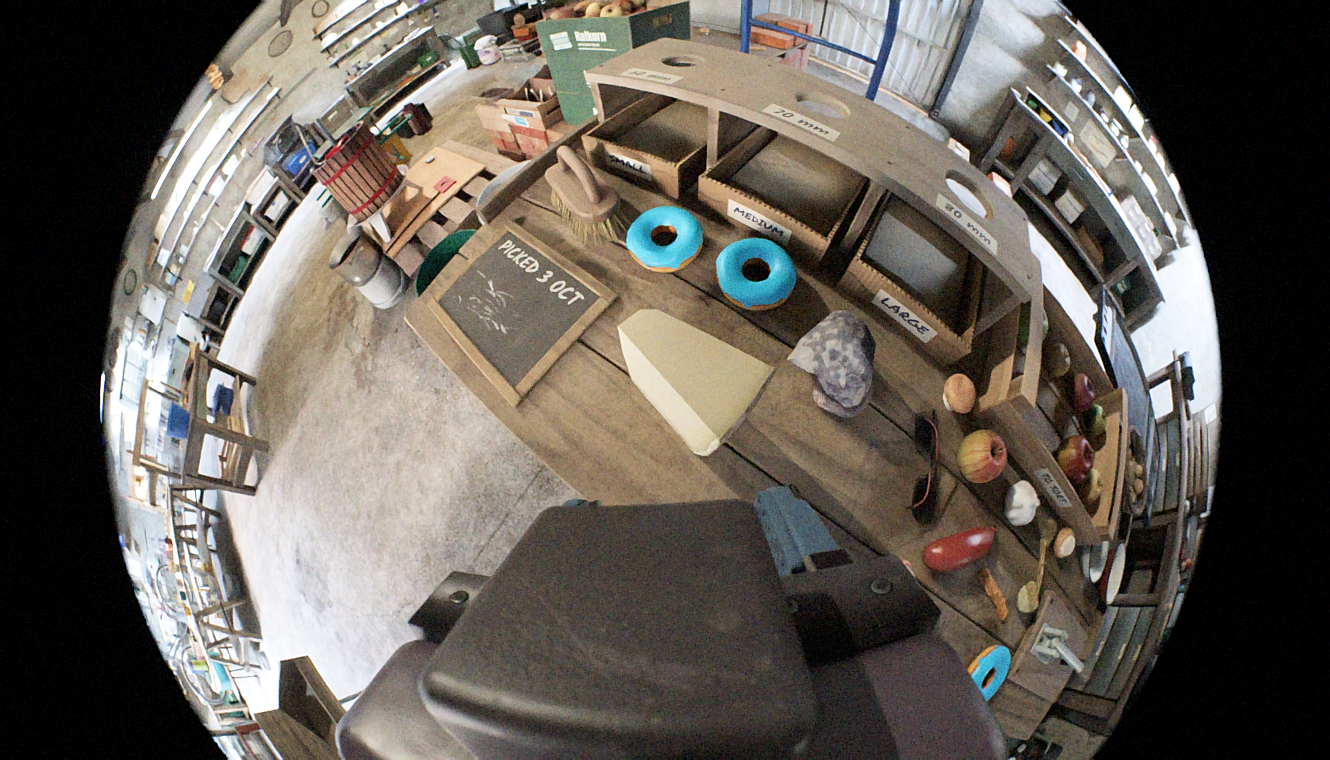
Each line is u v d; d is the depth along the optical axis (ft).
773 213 1.213
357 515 3.808
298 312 5.228
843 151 0.920
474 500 3.789
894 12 0.849
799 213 1.361
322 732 1.254
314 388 4.519
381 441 4.095
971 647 0.832
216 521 3.905
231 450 3.289
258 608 3.218
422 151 6.278
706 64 1.148
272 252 6.710
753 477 1.140
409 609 3.408
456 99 7.169
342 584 3.500
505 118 3.571
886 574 0.164
